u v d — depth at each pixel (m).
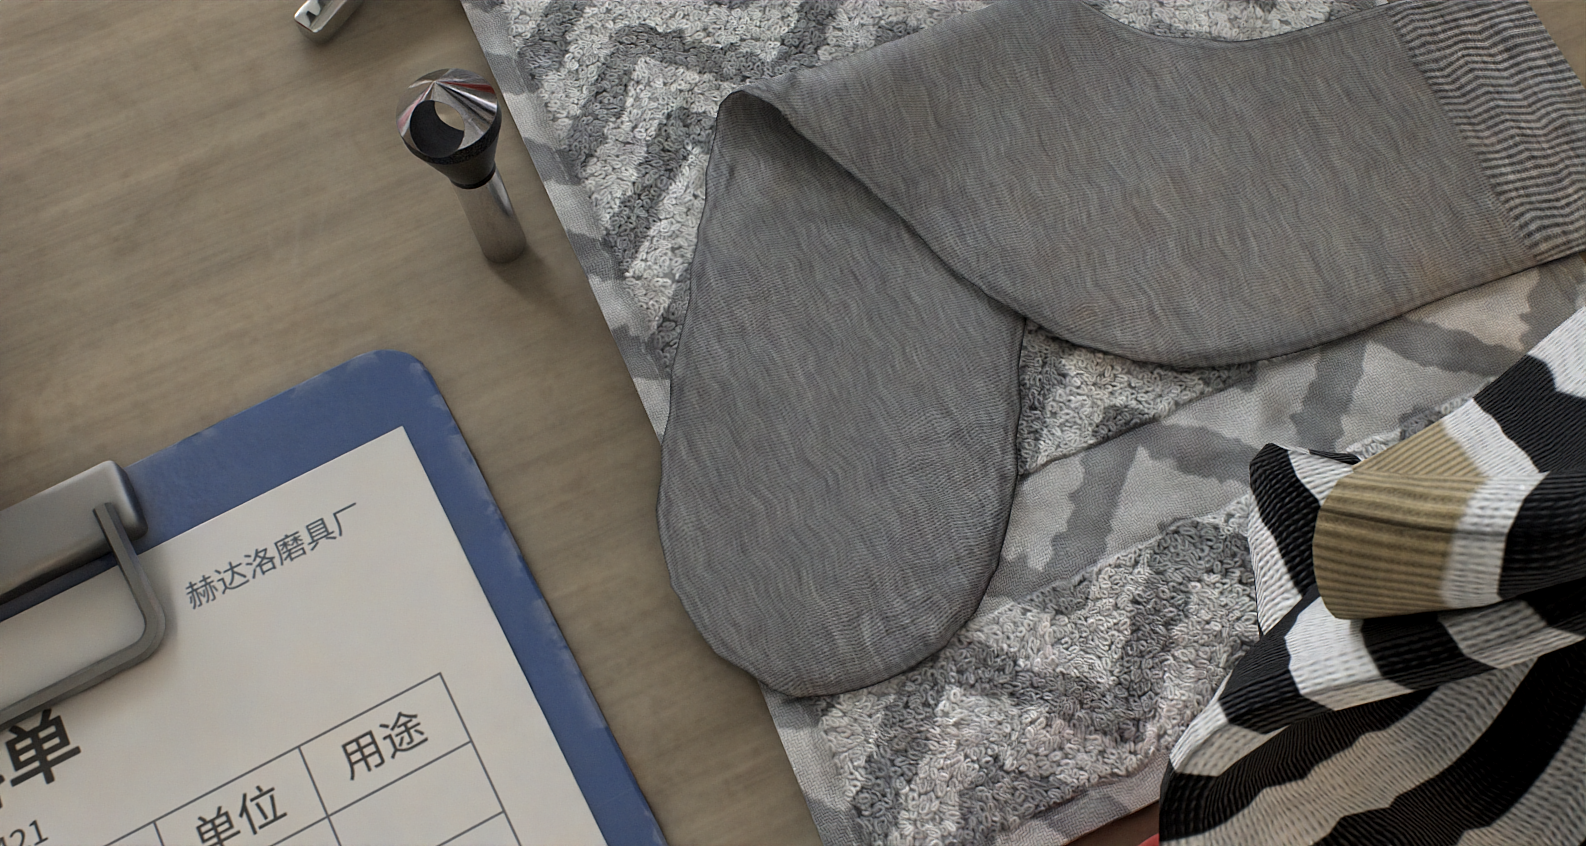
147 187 0.370
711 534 0.324
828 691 0.312
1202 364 0.335
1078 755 0.307
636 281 0.350
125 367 0.352
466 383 0.347
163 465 0.339
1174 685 0.311
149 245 0.364
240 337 0.353
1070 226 0.348
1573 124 0.357
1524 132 0.355
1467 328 0.338
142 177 0.371
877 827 0.303
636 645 0.323
